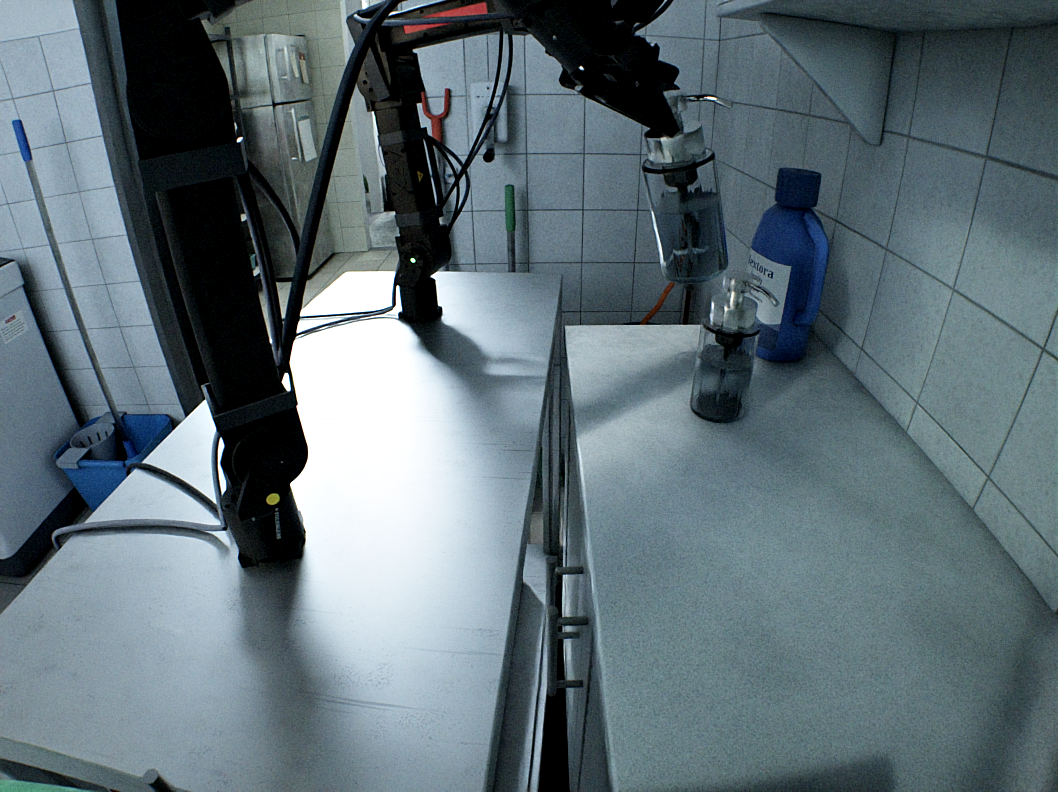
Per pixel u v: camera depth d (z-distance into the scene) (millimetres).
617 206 1496
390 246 4451
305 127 3542
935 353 597
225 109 301
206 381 1870
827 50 612
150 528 486
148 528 486
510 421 649
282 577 444
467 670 376
